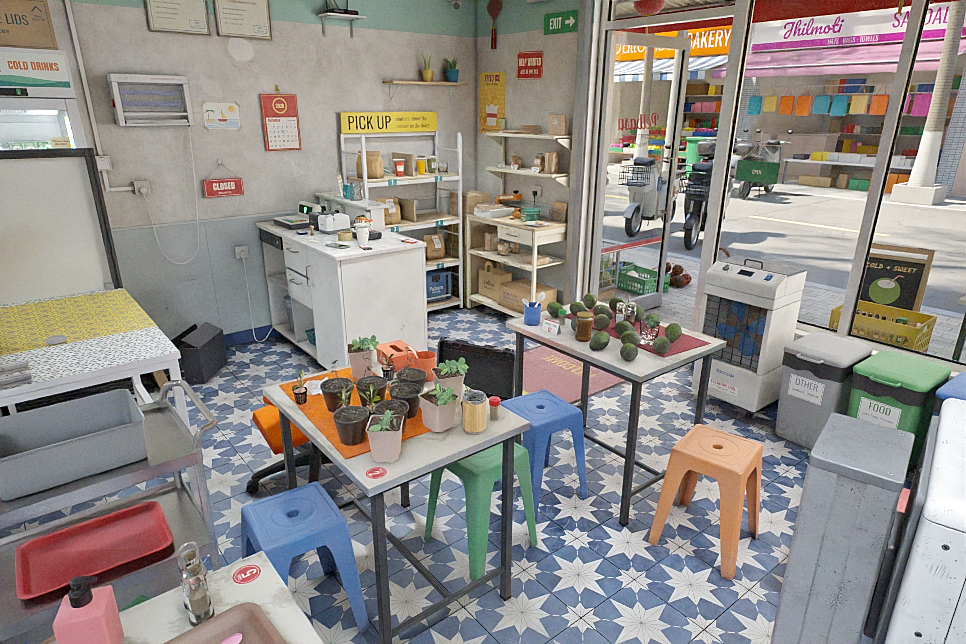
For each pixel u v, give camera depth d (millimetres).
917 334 3345
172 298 4260
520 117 4995
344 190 4387
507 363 3426
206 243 4300
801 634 775
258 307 4659
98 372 2318
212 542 1848
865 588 709
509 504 2120
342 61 4552
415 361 2287
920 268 4242
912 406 2822
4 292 3033
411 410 2011
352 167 4828
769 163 3569
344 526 1998
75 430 1831
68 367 2331
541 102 4779
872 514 682
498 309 5104
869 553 695
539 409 2721
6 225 2967
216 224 4307
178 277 4247
